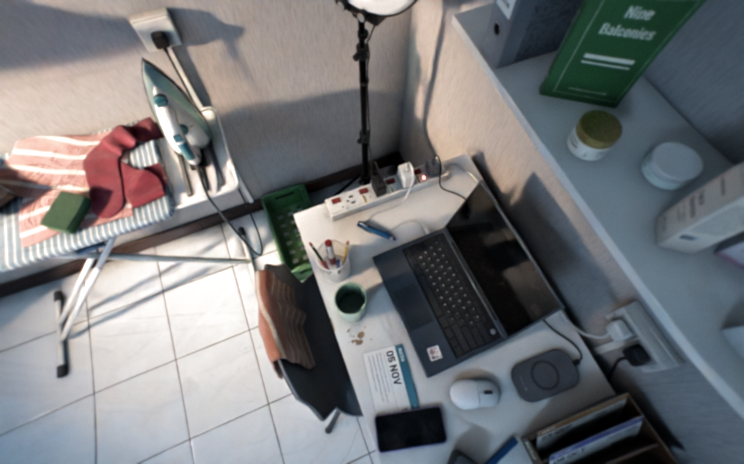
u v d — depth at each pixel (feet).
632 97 2.151
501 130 3.674
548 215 3.446
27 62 3.604
